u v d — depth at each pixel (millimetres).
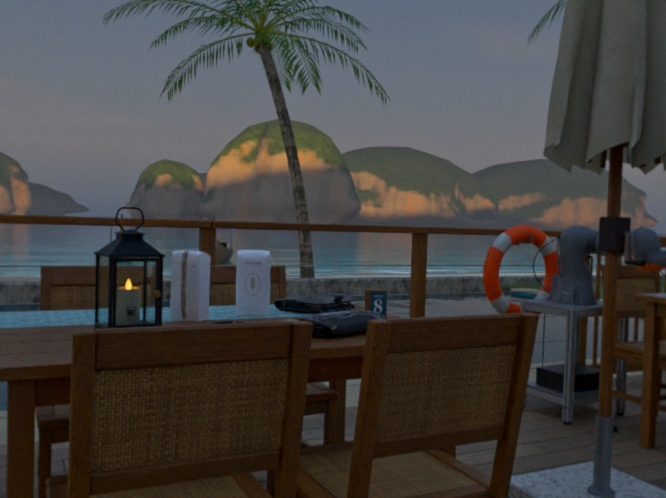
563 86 2317
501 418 1448
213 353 1135
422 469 1613
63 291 2348
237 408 1183
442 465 1644
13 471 1325
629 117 2169
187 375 1128
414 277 3818
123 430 1101
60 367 1324
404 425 1331
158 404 1117
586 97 2351
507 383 1433
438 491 1475
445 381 1353
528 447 3136
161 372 1107
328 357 1591
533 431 3387
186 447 1157
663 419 3677
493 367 1404
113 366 1065
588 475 2627
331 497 1425
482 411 1418
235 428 1190
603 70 2258
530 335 1405
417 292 3803
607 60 2245
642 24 2177
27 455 1336
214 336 1129
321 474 1561
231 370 1161
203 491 1443
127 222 3053
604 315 2427
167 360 1102
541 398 4055
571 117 2351
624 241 2384
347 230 3566
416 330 1286
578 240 3651
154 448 1131
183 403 1136
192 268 1912
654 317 3132
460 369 1364
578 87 2354
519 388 1425
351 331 1740
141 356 1082
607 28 2274
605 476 2426
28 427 1334
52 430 1920
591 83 2349
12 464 1324
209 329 1122
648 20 2254
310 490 1459
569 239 3666
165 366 1107
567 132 2349
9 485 1323
